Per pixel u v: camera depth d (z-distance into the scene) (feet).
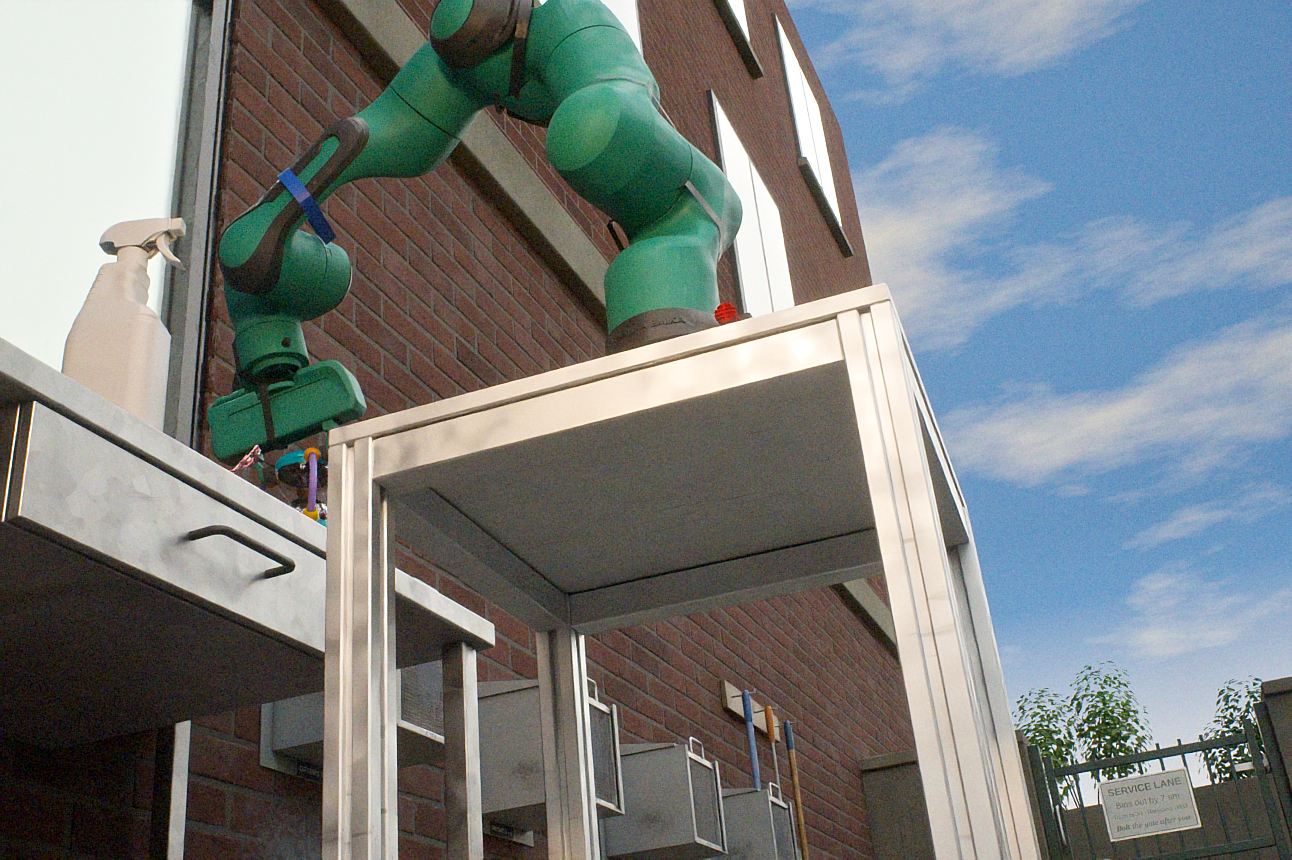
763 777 15.986
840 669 21.532
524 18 4.850
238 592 4.358
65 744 5.463
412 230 10.724
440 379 10.515
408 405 9.924
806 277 28.077
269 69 9.208
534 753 9.218
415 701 7.412
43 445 3.695
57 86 7.329
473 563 3.986
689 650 14.597
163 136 8.163
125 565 3.895
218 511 4.368
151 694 4.963
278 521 4.652
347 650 3.261
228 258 5.268
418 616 5.536
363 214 9.996
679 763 11.192
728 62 25.961
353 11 10.321
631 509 4.043
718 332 3.239
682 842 10.909
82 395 3.877
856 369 3.069
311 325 8.909
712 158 22.256
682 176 4.321
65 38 7.495
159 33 8.393
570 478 3.813
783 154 29.404
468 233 11.798
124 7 8.105
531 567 4.386
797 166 30.879
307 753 7.419
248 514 4.520
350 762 3.131
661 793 11.149
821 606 21.392
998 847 2.542
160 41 8.382
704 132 22.189
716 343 3.229
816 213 31.792
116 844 6.073
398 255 10.397
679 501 4.022
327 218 9.482
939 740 2.668
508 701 9.460
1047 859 19.482
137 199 7.764
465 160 11.973
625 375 3.289
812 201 31.683
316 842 7.486
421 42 11.438
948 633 2.745
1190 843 24.376
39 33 7.291
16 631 4.275
